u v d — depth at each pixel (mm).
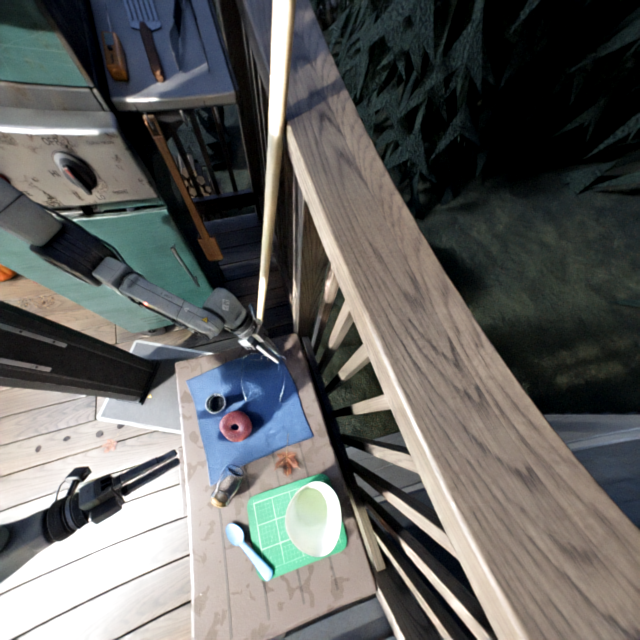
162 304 428
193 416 603
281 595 483
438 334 239
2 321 494
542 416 212
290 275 1195
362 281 262
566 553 180
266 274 653
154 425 874
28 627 892
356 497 858
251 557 494
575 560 179
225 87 518
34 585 924
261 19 436
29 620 897
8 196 342
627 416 1966
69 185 532
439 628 495
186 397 620
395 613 643
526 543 181
